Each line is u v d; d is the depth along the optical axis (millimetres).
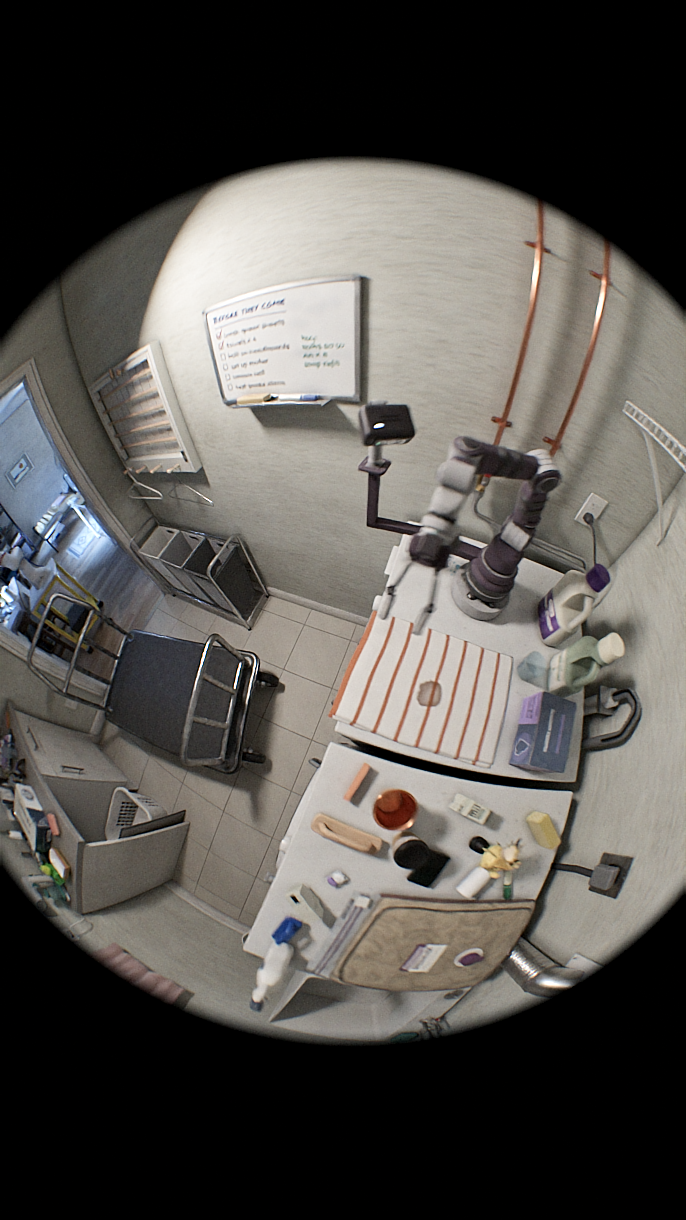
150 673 1251
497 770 466
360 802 450
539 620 637
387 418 366
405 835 365
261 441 792
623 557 575
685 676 241
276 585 1717
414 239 160
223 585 1363
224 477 998
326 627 1734
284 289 320
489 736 507
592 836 302
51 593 1937
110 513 1127
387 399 560
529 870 309
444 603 691
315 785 470
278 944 202
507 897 267
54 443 561
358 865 372
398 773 482
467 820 413
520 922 193
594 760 466
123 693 1169
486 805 426
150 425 763
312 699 1494
